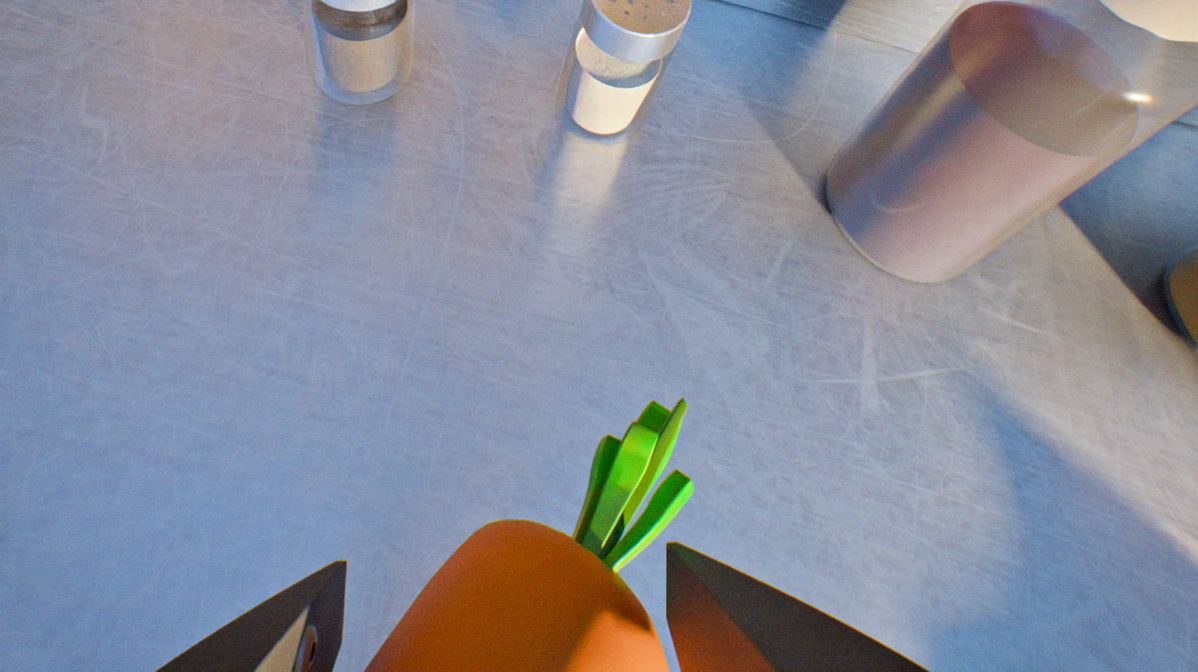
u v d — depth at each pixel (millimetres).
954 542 280
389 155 327
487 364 285
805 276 327
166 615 235
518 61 366
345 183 316
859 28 406
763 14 411
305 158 320
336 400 271
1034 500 293
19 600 234
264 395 268
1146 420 318
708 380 296
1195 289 337
